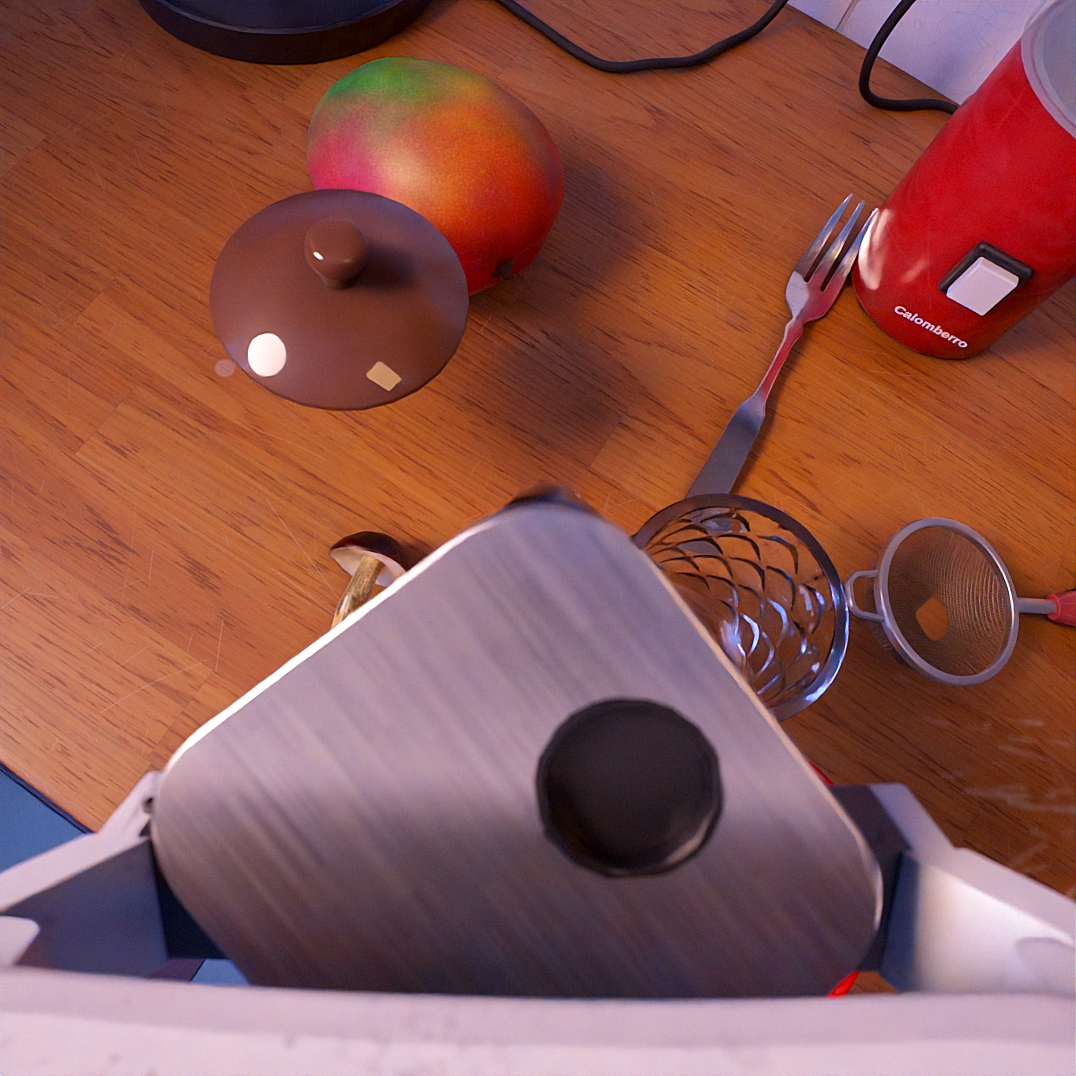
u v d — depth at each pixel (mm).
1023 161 315
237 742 83
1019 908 81
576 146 444
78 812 319
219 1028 59
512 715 81
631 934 83
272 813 84
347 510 368
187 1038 58
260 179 415
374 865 84
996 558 368
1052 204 319
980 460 414
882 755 362
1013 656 384
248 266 278
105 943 93
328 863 84
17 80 419
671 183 444
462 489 377
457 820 83
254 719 83
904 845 95
